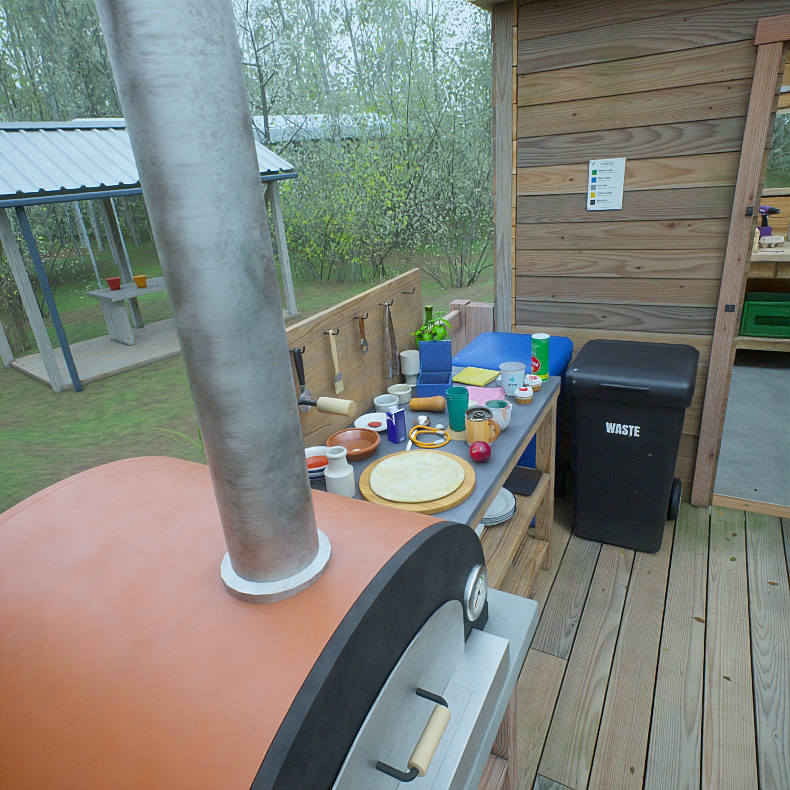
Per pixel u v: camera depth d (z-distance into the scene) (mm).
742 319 4412
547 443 2338
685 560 2582
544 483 2318
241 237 592
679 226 2533
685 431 2848
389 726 788
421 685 878
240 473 681
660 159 2473
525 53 2552
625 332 2803
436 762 865
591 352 2559
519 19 2518
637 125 2461
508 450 1773
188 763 606
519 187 2771
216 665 675
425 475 1635
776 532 2714
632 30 2353
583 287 2812
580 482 2610
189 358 641
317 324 1785
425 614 879
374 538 850
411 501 1513
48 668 728
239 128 570
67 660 729
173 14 509
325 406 775
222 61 543
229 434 661
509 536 2026
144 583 798
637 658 2128
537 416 2005
